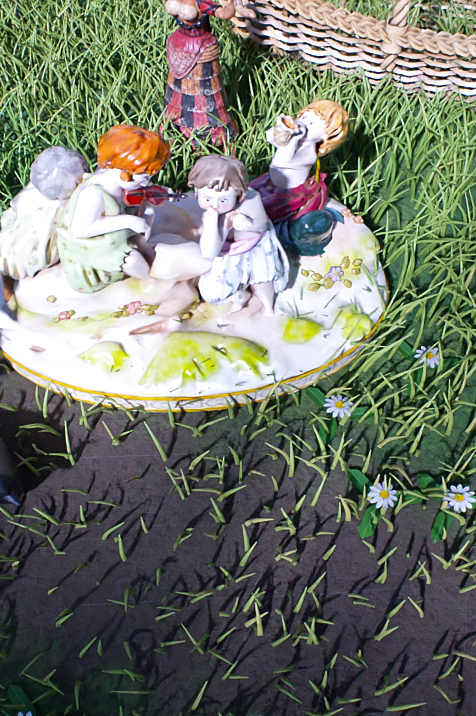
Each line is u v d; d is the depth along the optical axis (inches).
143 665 13.92
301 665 13.92
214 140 22.28
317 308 17.67
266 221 15.09
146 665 13.92
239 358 16.64
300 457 16.77
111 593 14.84
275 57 25.83
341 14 21.30
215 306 17.01
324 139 16.11
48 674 13.77
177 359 16.64
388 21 20.98
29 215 14.07
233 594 14.84
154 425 17.29
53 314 15.89
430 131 23.64
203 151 21.42
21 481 15.36
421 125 22.47
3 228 14.70
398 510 15.48
